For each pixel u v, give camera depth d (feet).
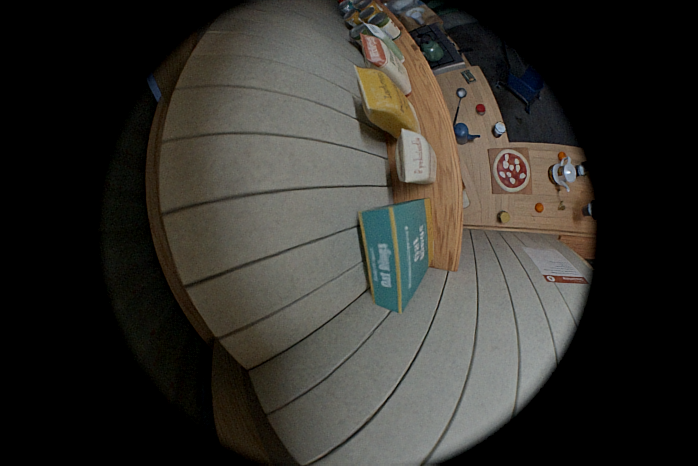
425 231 0.978
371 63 0.565
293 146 0.635
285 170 0.623
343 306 0.979
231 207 0.465
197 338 0.577
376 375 0.453
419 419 0.184
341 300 0.960
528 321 0.293
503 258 1.008
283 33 0.341
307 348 0.655
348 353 0.608
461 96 1.544
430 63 1.503
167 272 0.485
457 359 0.390
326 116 0.759
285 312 0.651
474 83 1.171
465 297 0.778
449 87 1.614
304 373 0.489
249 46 0.263
